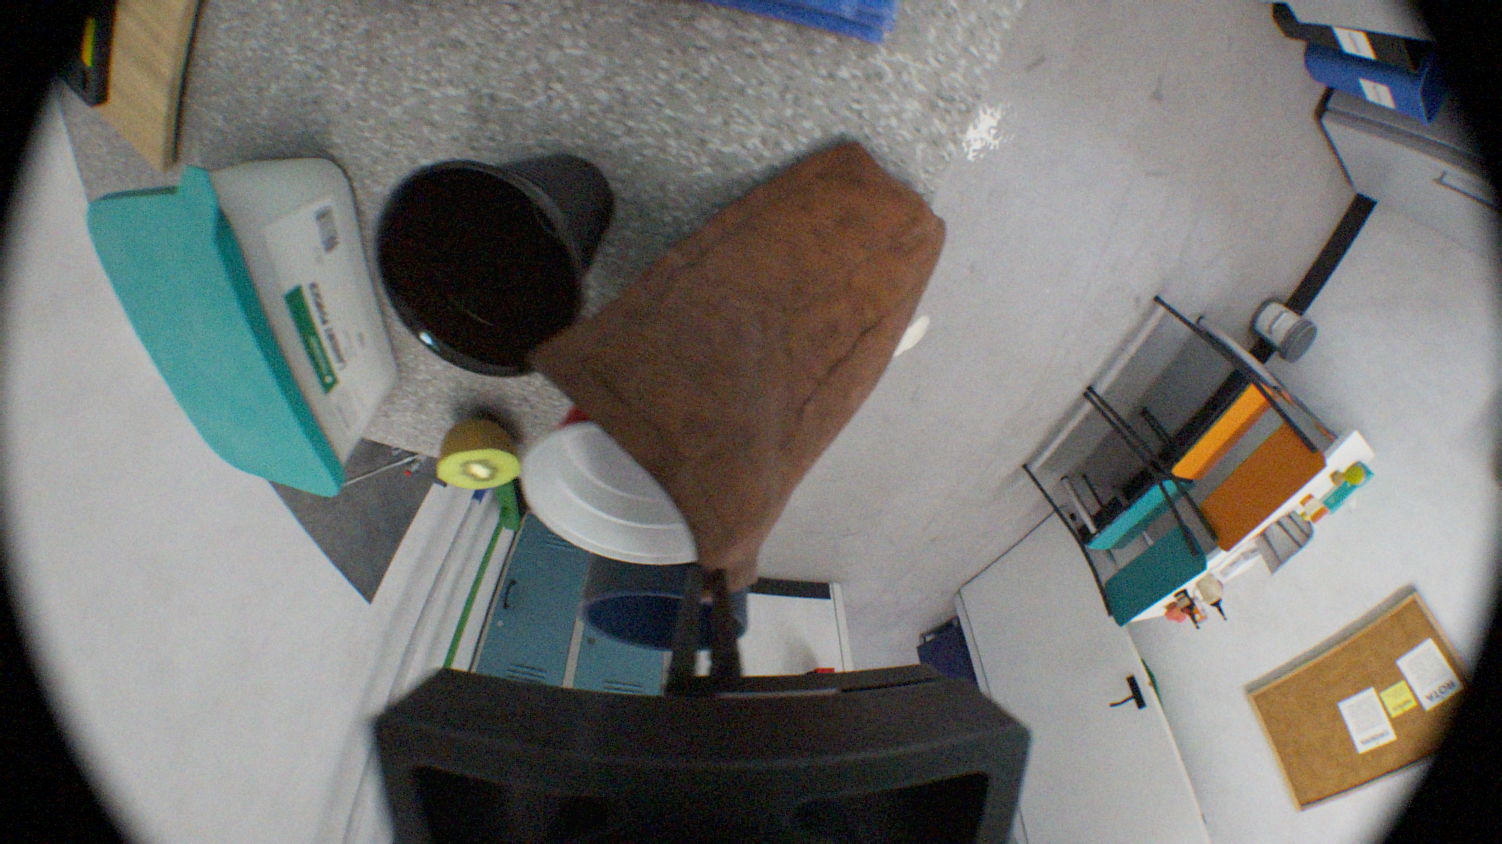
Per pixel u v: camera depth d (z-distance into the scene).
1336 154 0.718
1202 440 1.031
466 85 0.137
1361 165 0.616
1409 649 0.441
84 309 0.126
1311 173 0.791
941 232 0.179
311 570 0.467
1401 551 0.571
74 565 0.115
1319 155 0.742
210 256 0.087
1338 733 0.561
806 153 0.167
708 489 0.115
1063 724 1.498
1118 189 0.956
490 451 0.230
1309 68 0.566
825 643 2.057
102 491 0.152
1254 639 1.035
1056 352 1.336
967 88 0.146
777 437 0.150
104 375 0.153
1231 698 1.029
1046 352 1.336
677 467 0.109
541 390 0.245
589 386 0.104
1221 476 1.390
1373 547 0.677
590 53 0.136
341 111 0.132
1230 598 1.201
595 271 0.199
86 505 0.134
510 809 0.051
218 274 0.091
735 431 0.127
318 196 0.134
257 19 0.092
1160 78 0.735
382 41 0.117
